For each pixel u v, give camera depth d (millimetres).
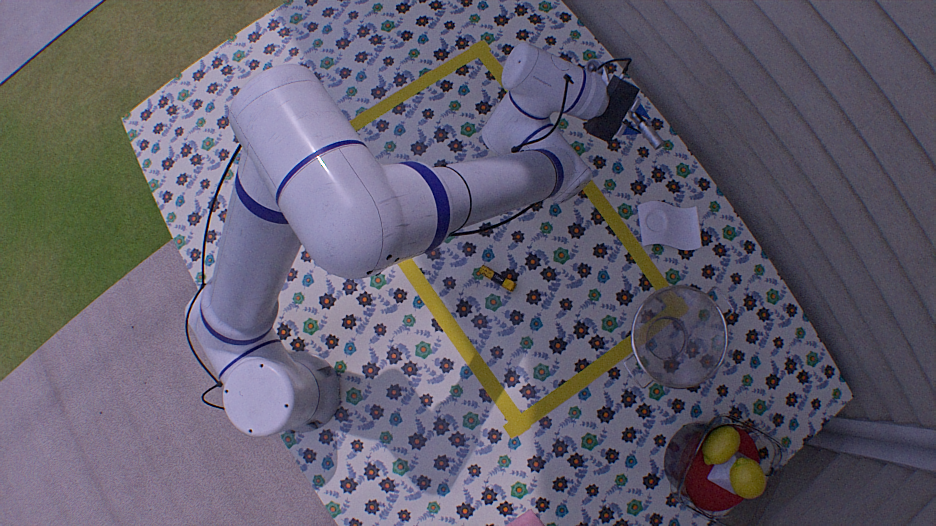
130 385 2182
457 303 1295
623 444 1223
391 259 620
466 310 1291
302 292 1312
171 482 2102
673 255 1297
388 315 1295
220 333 958
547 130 1045
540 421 1240
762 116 1070
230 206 730
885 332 1028
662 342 1242
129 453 2128
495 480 1220
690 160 1338
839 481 1211
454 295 1298
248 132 609
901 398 1072
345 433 1250
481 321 1285
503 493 1214
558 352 1267
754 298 1270
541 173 916
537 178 904
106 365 2201
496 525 1201
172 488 2097
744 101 1094
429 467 1230
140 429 2146
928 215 760
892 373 1071
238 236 742
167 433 2140
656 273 1290
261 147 601
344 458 1240
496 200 805
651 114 1363
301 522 2062
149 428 2146
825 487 1248
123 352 2209
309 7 1458
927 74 630
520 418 1243
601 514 1196
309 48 1432
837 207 991
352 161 594
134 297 2251
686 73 1229
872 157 831
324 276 1317
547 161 948
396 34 1429
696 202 1318
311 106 606
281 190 598
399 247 619
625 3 1266
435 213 661
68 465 2122
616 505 1198
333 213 571
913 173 751
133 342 2215
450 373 1267
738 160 1239
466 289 1300
